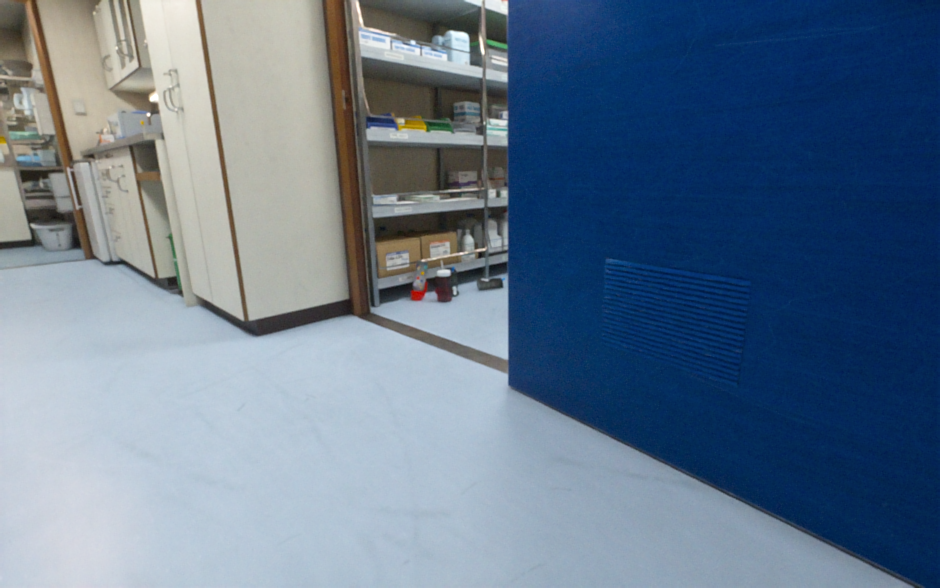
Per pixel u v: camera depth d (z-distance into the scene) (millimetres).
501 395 1500
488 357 1800
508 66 1297
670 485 1062
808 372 858
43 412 1438
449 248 2856
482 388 1550
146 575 844
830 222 793
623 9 1010
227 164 1874
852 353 802
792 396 886
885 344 765
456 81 2870
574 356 1297
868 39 716
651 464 1138
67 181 3912
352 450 1215
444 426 1323
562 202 1234
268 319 2097
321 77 2084
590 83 1105
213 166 1915
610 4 1031
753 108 852
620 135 1069
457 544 903
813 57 771
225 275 2083
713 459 1032
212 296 2291
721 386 989
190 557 883
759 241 883
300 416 1390
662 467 1126
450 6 2674
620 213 1104
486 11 2767
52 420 1390
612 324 1180
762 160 856
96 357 1871
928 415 739
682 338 1040
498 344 1941
